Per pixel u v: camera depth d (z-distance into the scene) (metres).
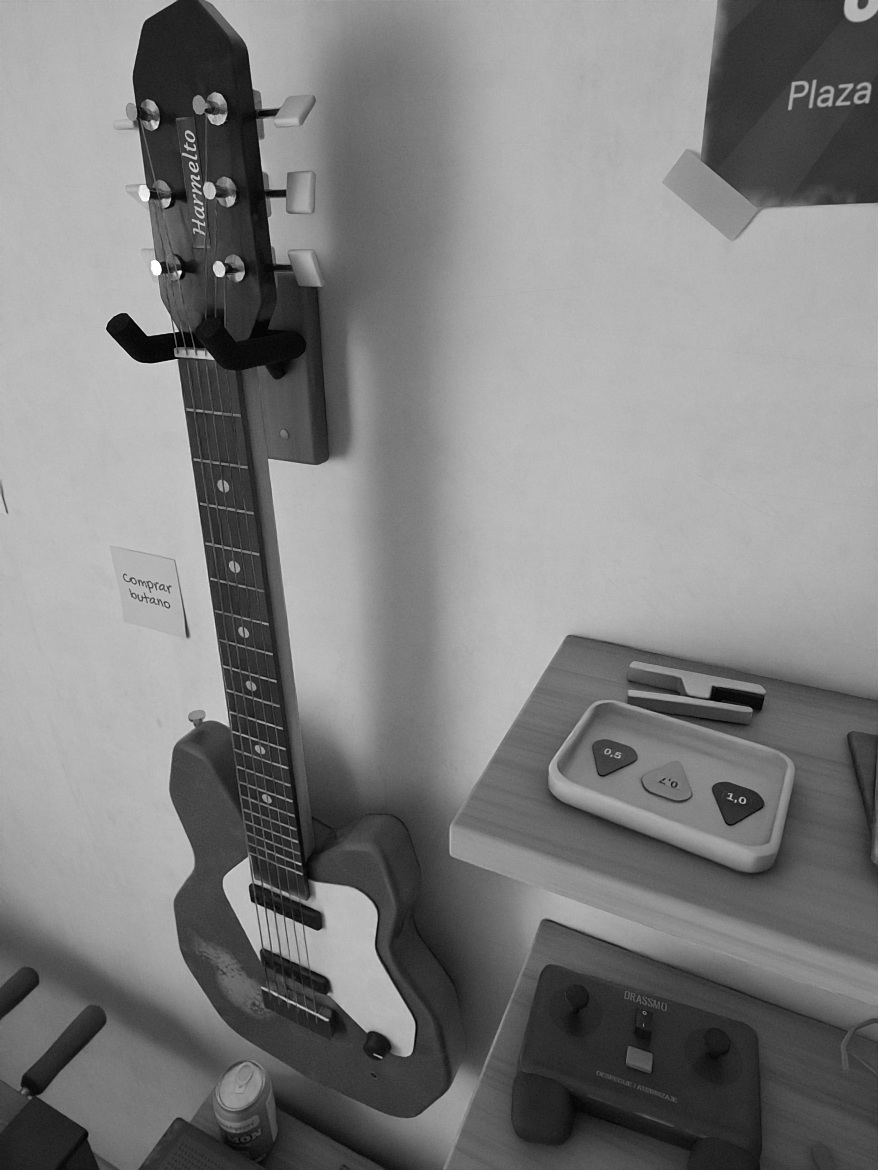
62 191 0.497
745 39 0.308
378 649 0.542
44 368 0.574
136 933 0.915
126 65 0.438
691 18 0.314
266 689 0.489
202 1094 1.037
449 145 0.378
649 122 0.336
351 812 0.633
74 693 0.749
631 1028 0.470
